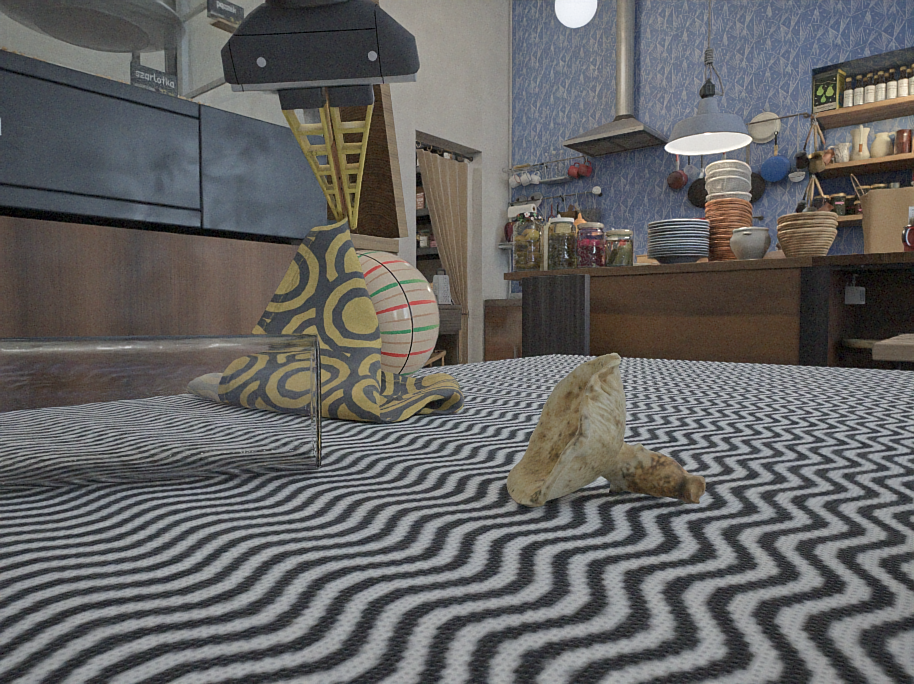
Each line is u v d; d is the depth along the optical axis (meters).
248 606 0.141
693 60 4.205
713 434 0.340
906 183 3.731
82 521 0.199
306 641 0.126
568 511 0.208
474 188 4.986
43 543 0.180
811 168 3.668
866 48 3.573
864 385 0.570
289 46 0.384
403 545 0.178
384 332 0.472
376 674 0.114
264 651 0.122
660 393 0.514
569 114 4.829
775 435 0.337
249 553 0.172
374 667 0.117
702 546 0.177
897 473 0.257
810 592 0.148
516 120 5.151
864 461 0.278
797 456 0.288
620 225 4.588
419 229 6.116
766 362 2.048
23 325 0.612
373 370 0.419
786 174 3.817
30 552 0.173
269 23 0.377
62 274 0.637
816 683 0.111
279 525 0.195
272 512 0.207
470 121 4.798
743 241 2.124
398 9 4.173
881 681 0.112
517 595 0.146
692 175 4.236
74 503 0.217
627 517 0.202
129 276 0.688
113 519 0.200
